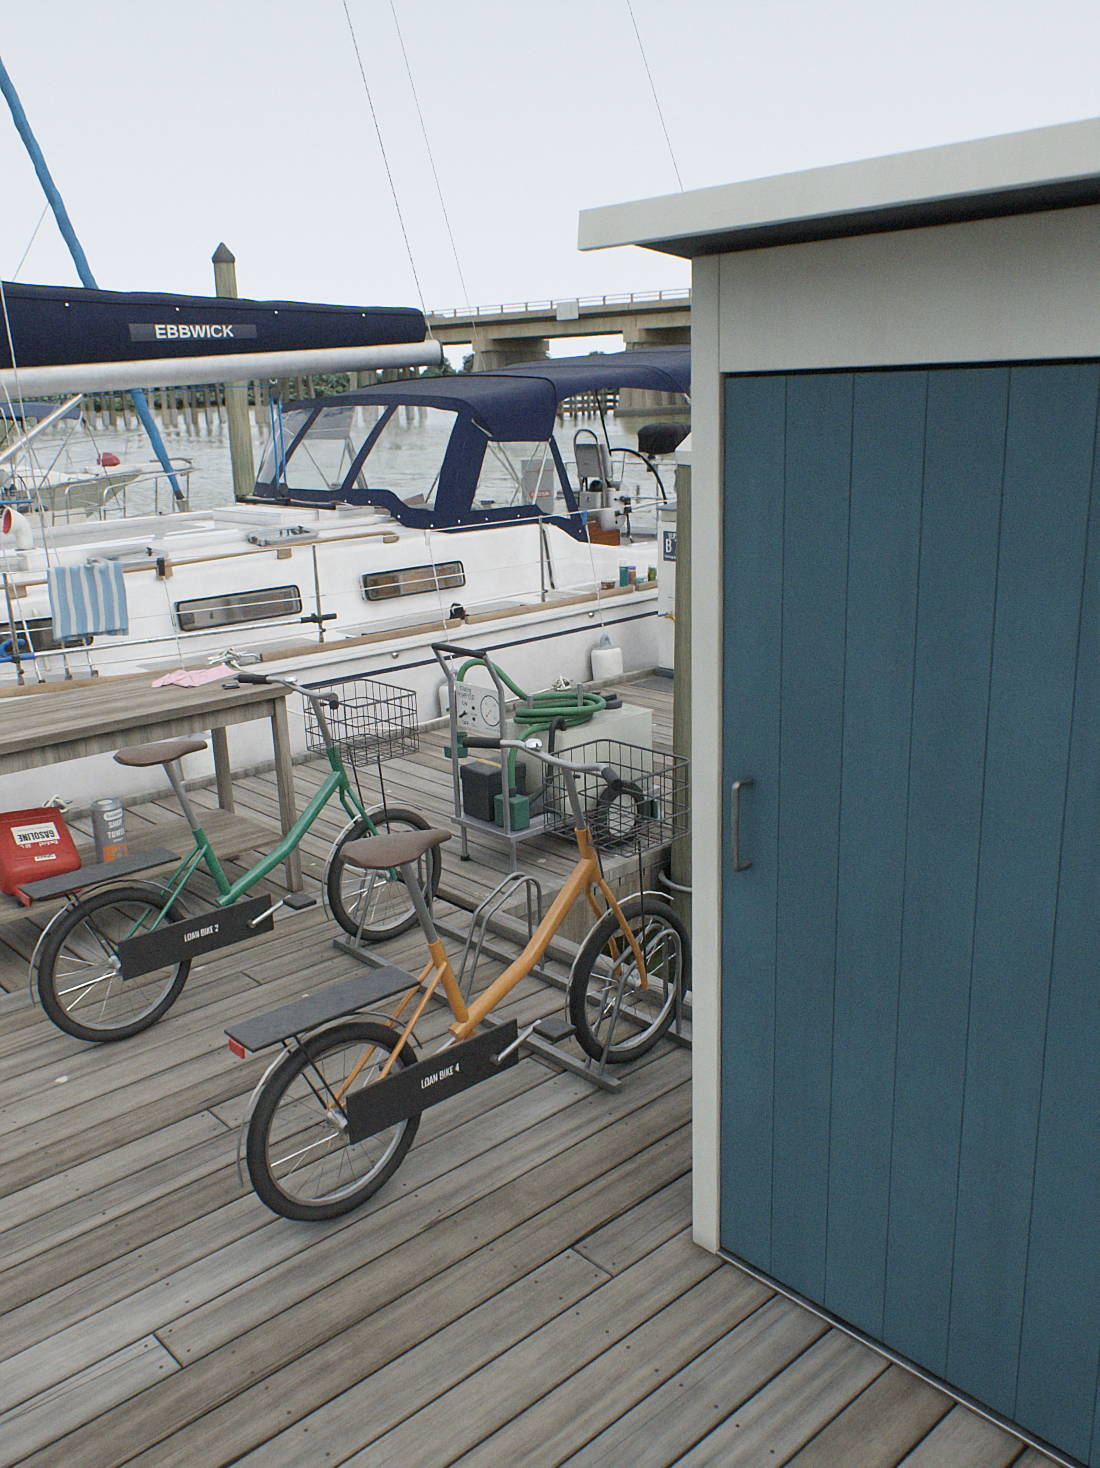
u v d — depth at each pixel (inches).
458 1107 138.86
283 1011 114.33
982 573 81.23
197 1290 111.61
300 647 280.13
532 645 327.15
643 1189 123.51
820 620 91.36
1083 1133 84.22
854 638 89.52
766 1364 100.95
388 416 356.10
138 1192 125.74
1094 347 72.65
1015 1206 89.42
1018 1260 90.18
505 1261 113.97
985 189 67.36
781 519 92.06
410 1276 112.47
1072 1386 89.02
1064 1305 88.12
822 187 74.67
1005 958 85.85
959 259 77.52
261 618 295.75
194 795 252.14
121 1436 96.12
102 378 317.31
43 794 252.75
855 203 73.14
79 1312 109.45
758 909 101.73
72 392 314.06
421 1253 115.44
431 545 332.99
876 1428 94.45
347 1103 115.60
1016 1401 92.91
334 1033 116.06
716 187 80.40
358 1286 111.44
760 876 100.83
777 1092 104.41
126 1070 148.85
